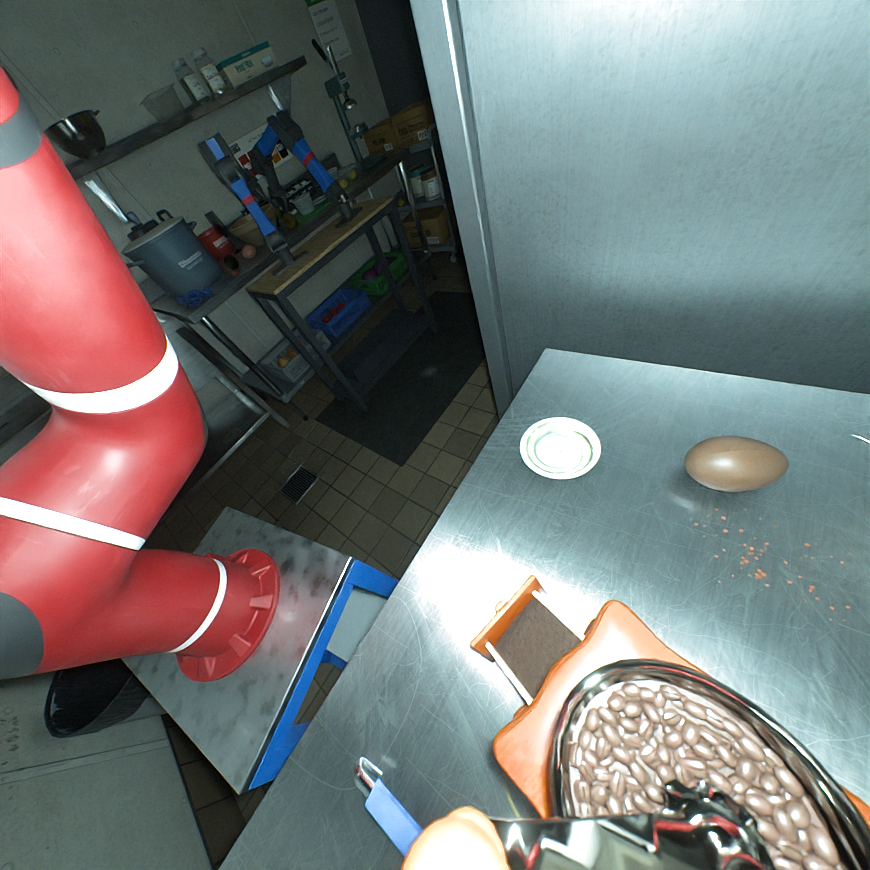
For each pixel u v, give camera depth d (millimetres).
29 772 781
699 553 302
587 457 383
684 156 341
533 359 711
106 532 289
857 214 307
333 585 512
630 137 352
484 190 503
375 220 1546
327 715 327
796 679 238
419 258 2489
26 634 259
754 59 273
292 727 506
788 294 381
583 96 348
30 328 190
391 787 278
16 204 148
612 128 355
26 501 258
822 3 240
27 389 1575
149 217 1728
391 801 255
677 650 269
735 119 303
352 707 323
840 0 235
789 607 262
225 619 474
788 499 304
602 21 302
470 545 381
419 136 2161
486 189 482
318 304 2667
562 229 466
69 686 950
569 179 414
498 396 911
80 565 274
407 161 3030
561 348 641
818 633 248
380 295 2327
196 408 361
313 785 297
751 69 278
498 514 392
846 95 263
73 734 811
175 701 486
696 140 327
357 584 559
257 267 1559
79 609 288
